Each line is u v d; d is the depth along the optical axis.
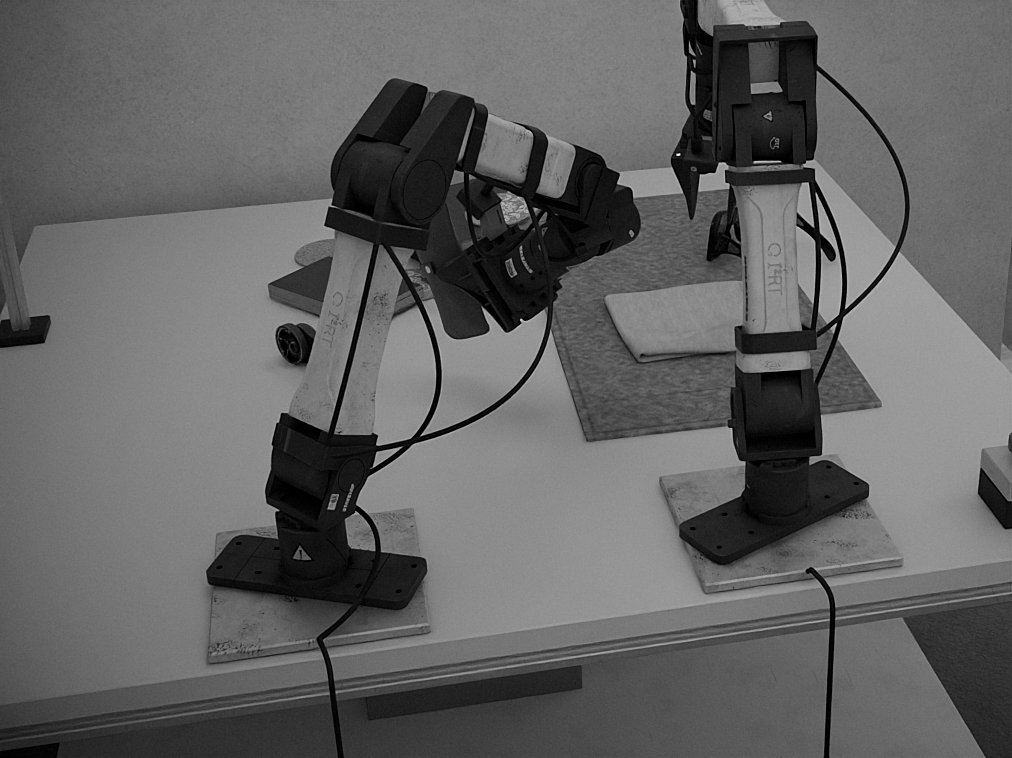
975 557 1.461
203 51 2.269
